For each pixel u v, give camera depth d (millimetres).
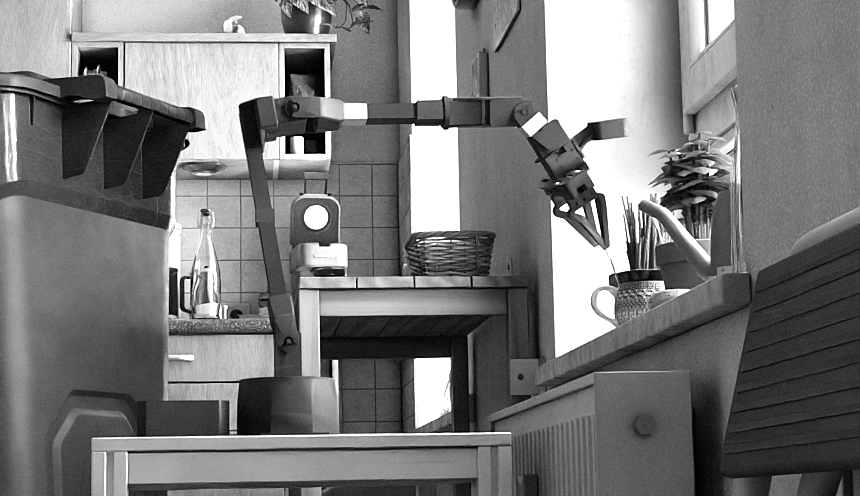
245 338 4969
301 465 2074
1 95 3103
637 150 2908
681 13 2881
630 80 2924
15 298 3083
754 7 1724
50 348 3144
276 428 2250
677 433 1837
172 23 5673
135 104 3302
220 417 2265
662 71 2932
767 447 946
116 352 3324
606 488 1822
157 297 3468
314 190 5631
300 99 2329
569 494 1998
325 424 2278
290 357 2285
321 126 2377
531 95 3066
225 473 2060
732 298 1733
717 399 1867
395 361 5534
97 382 3259
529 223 3095
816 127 1539
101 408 3279
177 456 2054
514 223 3267
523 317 3002
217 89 5309
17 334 3077
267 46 5342
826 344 885
